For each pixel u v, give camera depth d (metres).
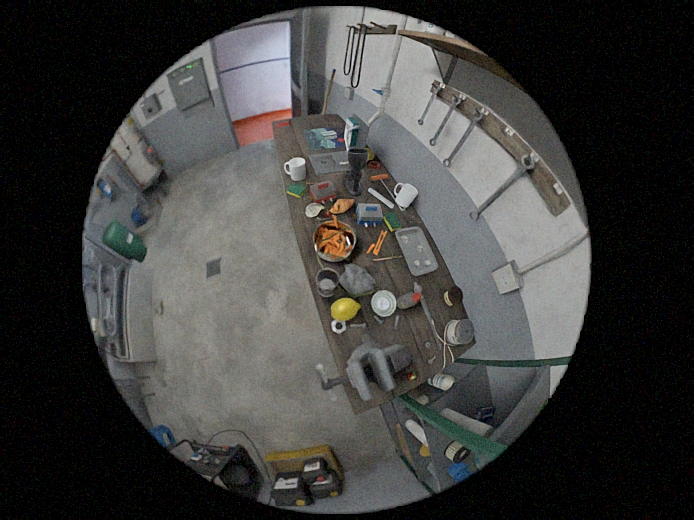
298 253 1.646
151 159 1.262
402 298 0.578
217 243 1.610
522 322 0.345
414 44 0.289
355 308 0.548
